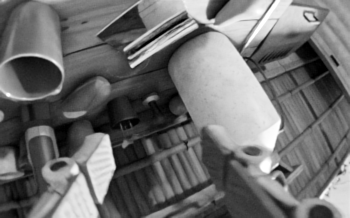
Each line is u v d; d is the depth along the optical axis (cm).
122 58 34.4
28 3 14.8
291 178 48.2
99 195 7.2
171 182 75.8
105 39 27.4
